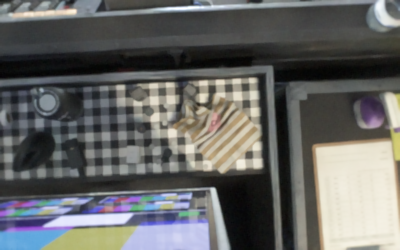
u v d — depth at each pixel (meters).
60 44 1.033
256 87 1.191
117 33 1.035
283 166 1.885
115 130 1.191
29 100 1.195
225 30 1.033
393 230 1.323
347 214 1.325
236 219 1.867
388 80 1.340
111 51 1.048
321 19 1.032
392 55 1.290
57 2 1.175
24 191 1.879
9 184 1.189
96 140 1.190
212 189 1.005
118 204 0.847
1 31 1.037
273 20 1.033
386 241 1.322
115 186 1.876
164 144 1.188
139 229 0.585
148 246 0.485
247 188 1.818
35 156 1.131
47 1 1.190
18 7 1.158
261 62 1.304
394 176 1.328
